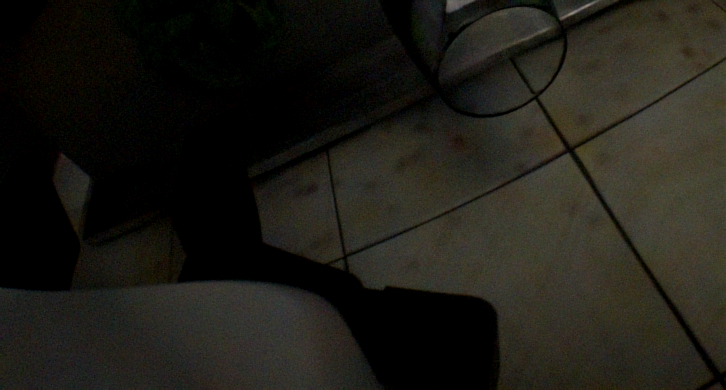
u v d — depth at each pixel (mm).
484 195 344
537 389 223
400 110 431
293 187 388
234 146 409
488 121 396
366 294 67
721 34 397
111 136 399
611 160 336
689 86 366
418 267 306
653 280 261
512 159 360
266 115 433
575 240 296
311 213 362
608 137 353
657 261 268
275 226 358
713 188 295
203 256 60
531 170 351
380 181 373
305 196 377
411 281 298
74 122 371
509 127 385
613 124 362
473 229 321
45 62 328
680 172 312
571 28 456
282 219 362
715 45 390
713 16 416
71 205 422
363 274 309
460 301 65
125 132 405
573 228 303
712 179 300
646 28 429
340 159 402
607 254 282
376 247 325
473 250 308
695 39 402
